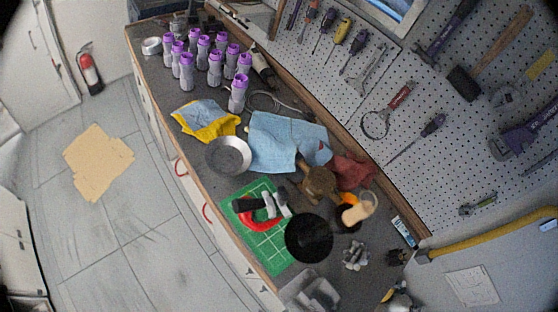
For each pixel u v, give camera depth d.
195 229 1.364
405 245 0.724
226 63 0.823
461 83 0.391
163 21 0.964
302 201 0.701
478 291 0.586
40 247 0.834
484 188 0.481
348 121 0.827
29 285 0.531
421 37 0.457
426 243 0.759
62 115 1.369
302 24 0.736
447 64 0.439
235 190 0.654
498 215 0.471
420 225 0.737
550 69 0.209
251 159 0.682
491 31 0.300
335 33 0.620
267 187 0.687
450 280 0.702
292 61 0.875
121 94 1.696
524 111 0.313
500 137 0.371
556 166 0.264
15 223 0.649
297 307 0.420
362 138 0.793
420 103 0.557
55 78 1.088
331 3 0.601
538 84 0.254
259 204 0.604
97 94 1.607
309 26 0.718
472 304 0.622
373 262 0.656
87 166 1.277
